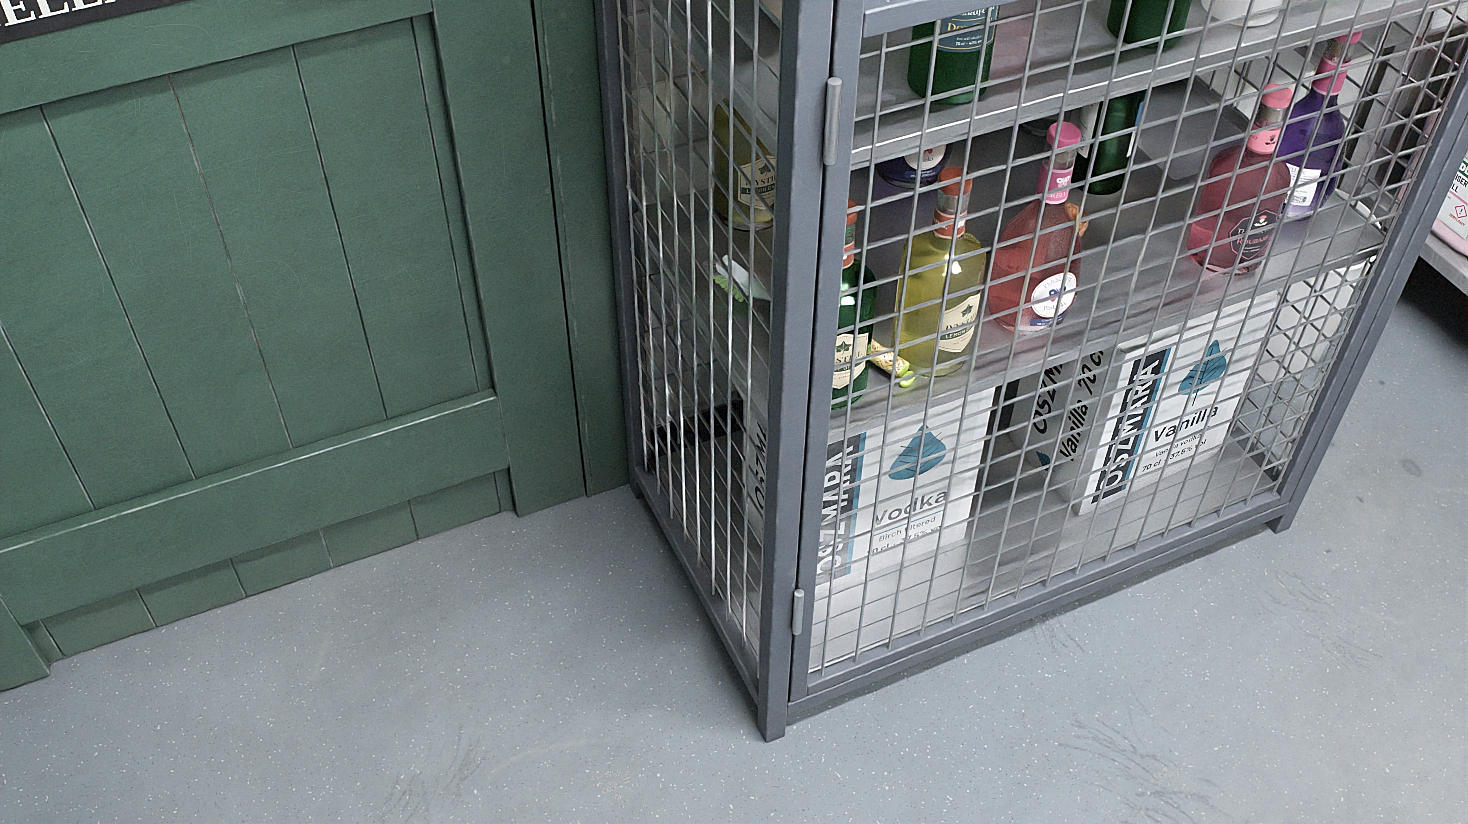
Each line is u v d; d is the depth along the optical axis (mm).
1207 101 1934
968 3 1123
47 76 1353
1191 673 1944
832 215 1225
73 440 1695
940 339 1509
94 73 1372
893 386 1548
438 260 1747
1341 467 2209
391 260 1716
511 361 1890
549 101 1629
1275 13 1376
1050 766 1845
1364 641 1980
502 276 1780
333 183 1605
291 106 1515
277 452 1852
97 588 1850
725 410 2180
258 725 1882
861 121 1262
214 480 1819
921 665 1954
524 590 2040
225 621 1999
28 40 1321
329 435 1871
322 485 1898
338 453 1870
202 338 1674
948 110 1274
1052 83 1306
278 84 1490
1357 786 1822
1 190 1436
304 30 1437
